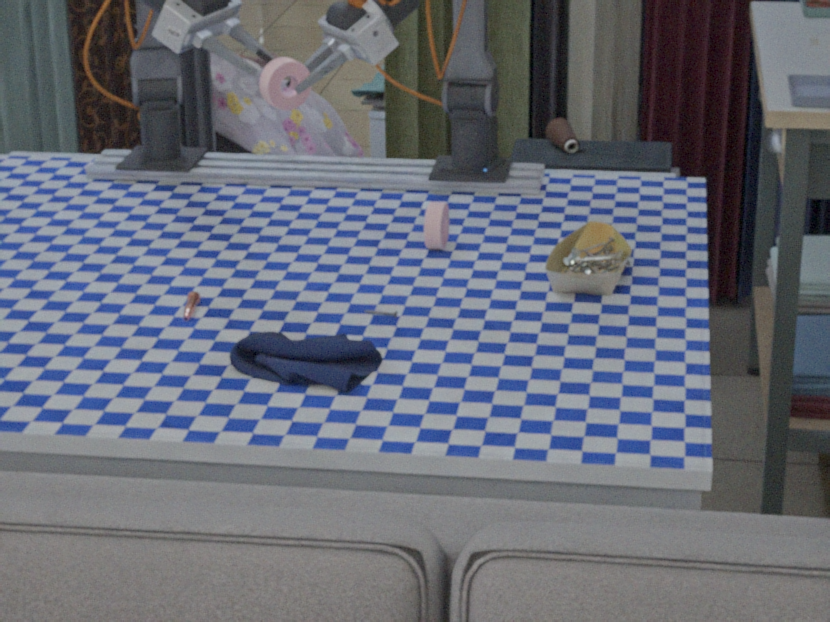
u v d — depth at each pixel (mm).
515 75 4314
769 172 3844
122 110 4476
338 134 5003
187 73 4382
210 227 2702
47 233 2683
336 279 2484
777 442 3232
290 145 4782
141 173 2924
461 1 2771
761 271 3931
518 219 2723
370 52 2359
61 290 2454
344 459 1979
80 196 2853
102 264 2552
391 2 2377
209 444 1997
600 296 2412
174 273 2514
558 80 4293
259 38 7304
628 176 2925
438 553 1732
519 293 2426
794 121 2965
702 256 2557
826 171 3077
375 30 2353
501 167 2890
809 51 3357
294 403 2094
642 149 3990
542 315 2348
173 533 1726
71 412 2077
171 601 1698
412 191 2861
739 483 3530
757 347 3999
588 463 1938
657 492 1949
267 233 2673
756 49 3431
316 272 2512
